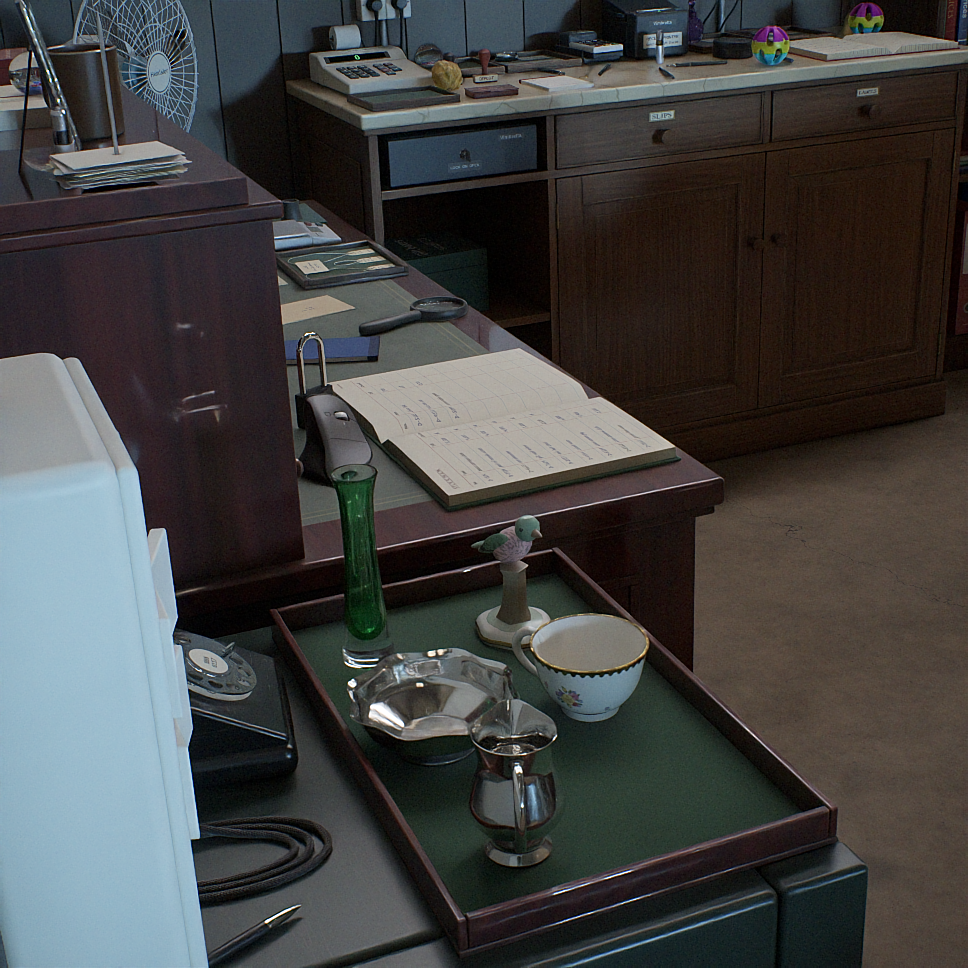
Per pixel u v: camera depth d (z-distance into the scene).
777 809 1.074
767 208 3.437
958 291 4.051
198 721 1.110
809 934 1.024
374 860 1.050
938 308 3.726
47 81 1.421
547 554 1.419
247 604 1.450
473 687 1.200
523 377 1.880
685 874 1.002
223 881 1.027
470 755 1.152
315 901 1.012
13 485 0.240
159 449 1.377
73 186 1.308
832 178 3.483
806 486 3.462
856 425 3.743
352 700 1.147
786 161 3.412
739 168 3.373
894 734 2.515
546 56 3.590
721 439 3.601
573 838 1.052
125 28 3.039
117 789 0.265
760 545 3.190
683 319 3.461
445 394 1.834
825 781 2.400
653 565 1.643
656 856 0.993
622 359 3.437
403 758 1.147
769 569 3.086
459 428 1.728
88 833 0.266
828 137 3.432
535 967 0.946
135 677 0.259
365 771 1.100
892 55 3.429
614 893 0.984
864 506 3.349
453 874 1.021
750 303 3.511
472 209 3.649
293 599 1.476
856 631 2.837
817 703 2.612
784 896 1.005
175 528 1.410
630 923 0.979
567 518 1.554
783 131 3.382
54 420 0.263
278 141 3.530
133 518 0.250
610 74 3.338
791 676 2.698
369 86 3.181
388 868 1.041
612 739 1.164
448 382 1.876
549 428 1.717
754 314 3.526
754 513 3.339
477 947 0.956
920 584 3.000
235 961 0.961
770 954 1.016
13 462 0.246
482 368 1.922
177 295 1.333
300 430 1.793
